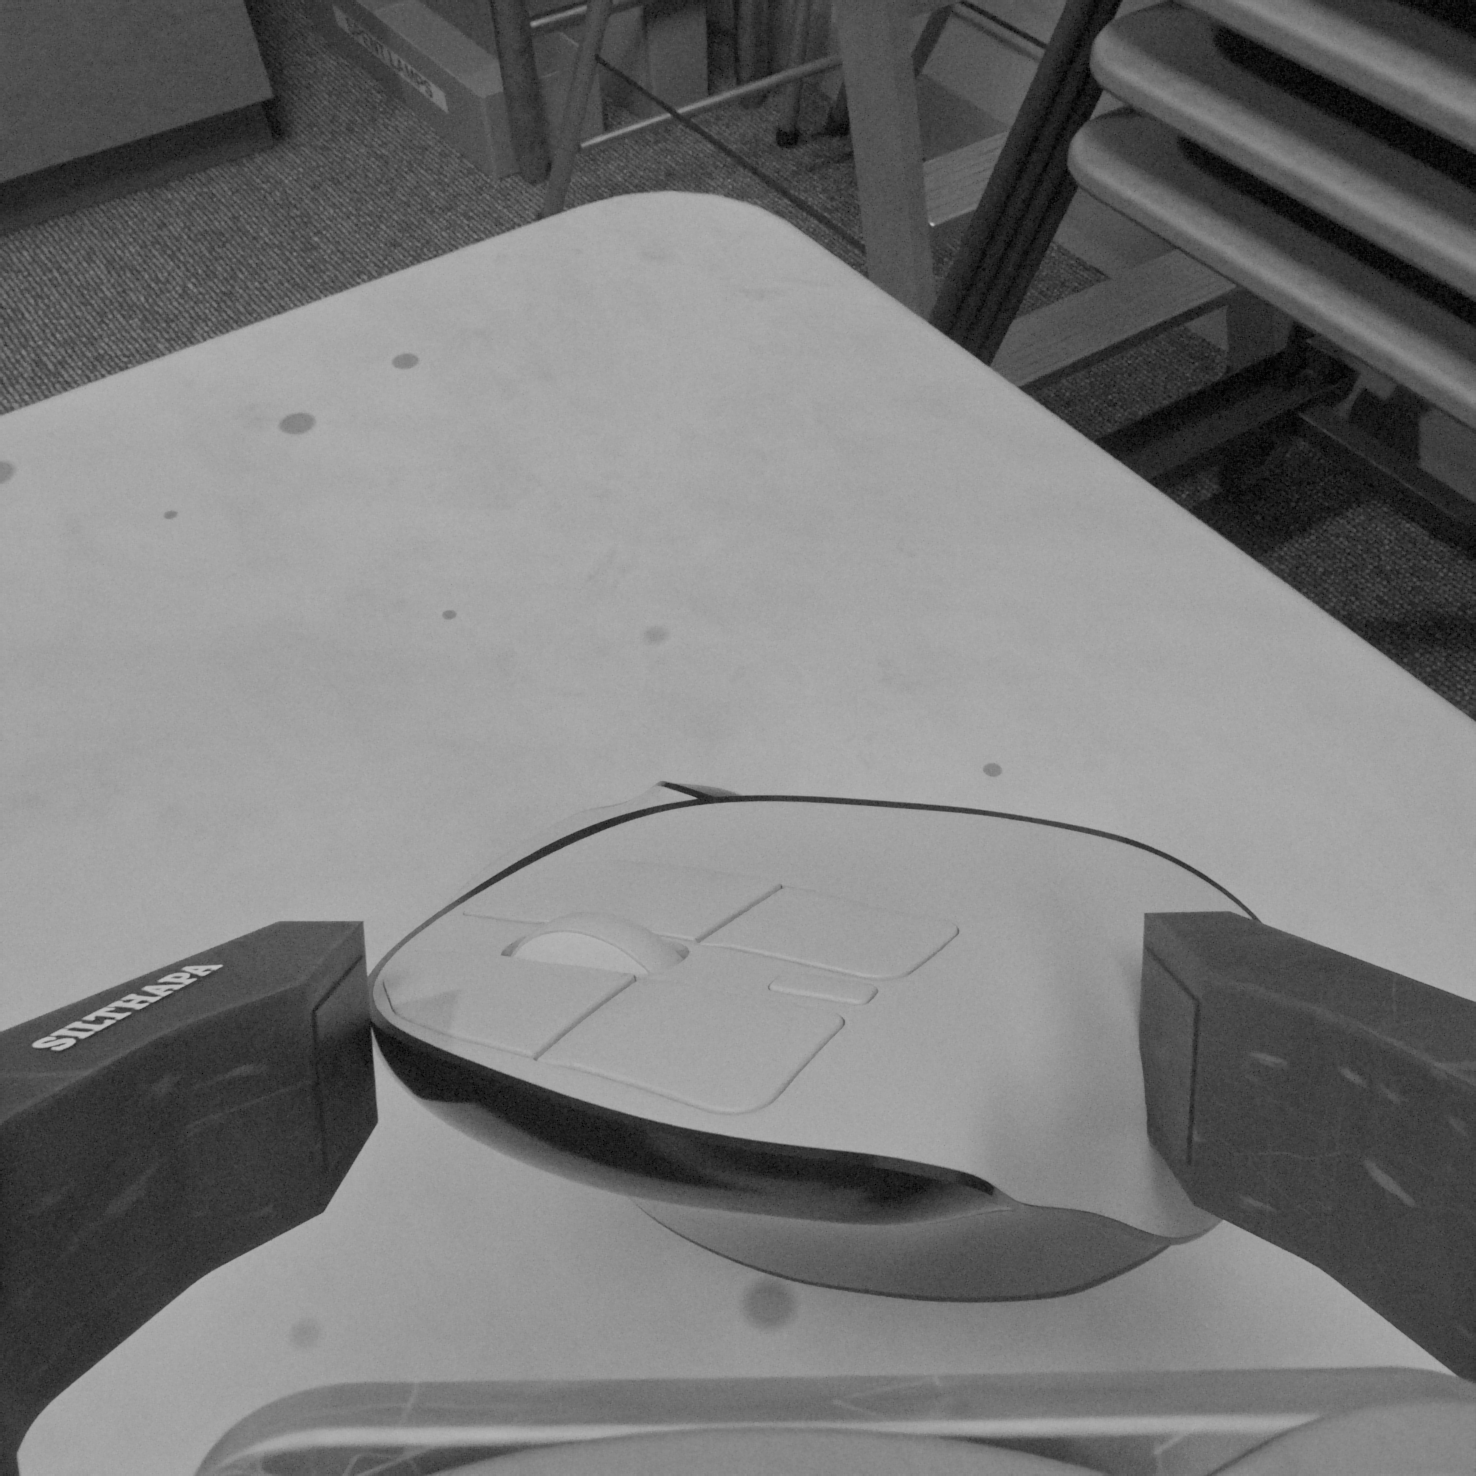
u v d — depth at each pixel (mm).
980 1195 120
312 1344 250
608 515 373
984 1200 121
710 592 356
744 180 1723
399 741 329
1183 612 352
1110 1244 168
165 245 1648
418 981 154
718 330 419
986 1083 128
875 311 424
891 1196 119
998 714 333
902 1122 121
